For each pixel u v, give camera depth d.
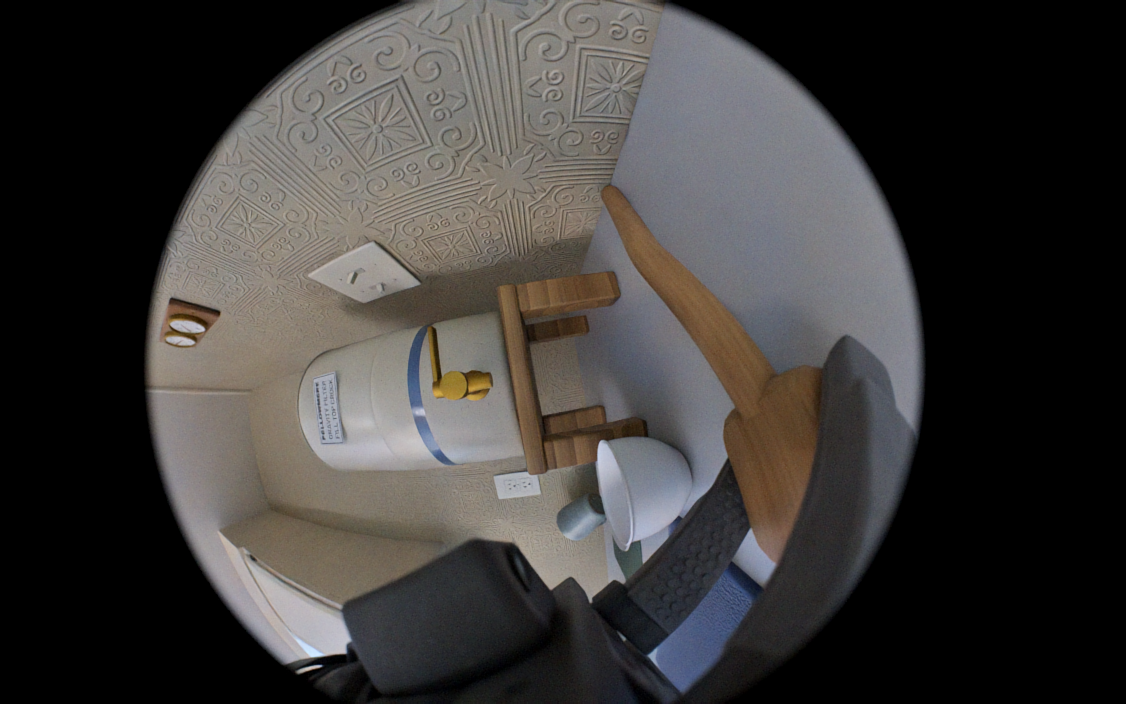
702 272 0.102
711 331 0.063
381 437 0.220
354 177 0.109
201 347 0.167
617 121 0.106
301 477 0.553
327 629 0.202
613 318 0.264
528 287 0.227
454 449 0.235
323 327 0.339
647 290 0.170
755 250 0.064
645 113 0.086
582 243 0.283
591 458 0.212
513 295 0.225
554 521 0.527
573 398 0.551
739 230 0.068
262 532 0.362
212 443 0.345
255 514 0.451
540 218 0.221
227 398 0.469
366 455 0.230
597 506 0.427
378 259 0.214
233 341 0.224
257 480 0.533
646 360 0.198
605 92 0.082
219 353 0.227
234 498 0.374
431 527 0.533
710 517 0.052
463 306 0.433
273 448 0.565
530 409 0.216
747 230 0.064
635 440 0.156
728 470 0.062
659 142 0.090
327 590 0.253
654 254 0.086
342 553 0.409
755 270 0.067
